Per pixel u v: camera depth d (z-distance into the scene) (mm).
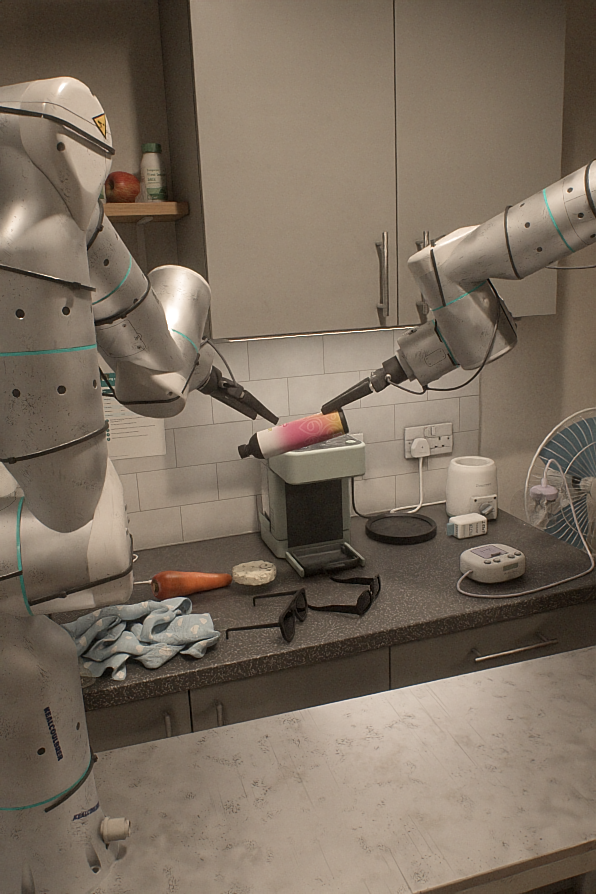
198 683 1259
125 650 1264
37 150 614
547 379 2099
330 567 1609
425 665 1455
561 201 1008
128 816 864
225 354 1771
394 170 1472
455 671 1482
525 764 922
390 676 1436
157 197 1534
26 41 1502
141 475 1769
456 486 1887
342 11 1371
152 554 1776
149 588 1585
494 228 1072
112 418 1716
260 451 1339
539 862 780
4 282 624
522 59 1509
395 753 956
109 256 802
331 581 1579
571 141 1959
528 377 2077
